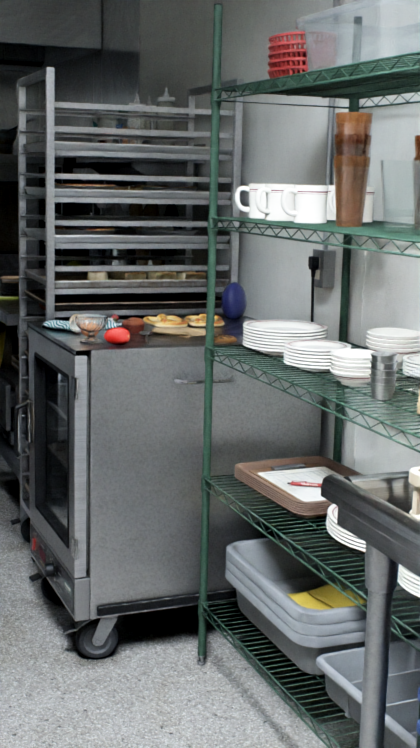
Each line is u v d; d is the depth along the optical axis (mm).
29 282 6049
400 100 2843
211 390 2983
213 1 4035
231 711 2866
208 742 2704
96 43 5441
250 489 3182
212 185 2876
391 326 2937
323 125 3256
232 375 3091
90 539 3016
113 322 3316
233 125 3627
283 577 3107
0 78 6724
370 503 1628
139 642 3278
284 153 3519
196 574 3164
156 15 4653
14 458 4347
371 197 2752
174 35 4451
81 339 3090
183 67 4368
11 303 4327
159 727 2772
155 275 3800
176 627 3394
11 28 5273
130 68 5027
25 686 2976
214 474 3127
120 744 2684
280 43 2710
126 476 3022
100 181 5514
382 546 1654
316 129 3300
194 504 3120
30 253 6018
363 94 2879
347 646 2647
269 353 2830
